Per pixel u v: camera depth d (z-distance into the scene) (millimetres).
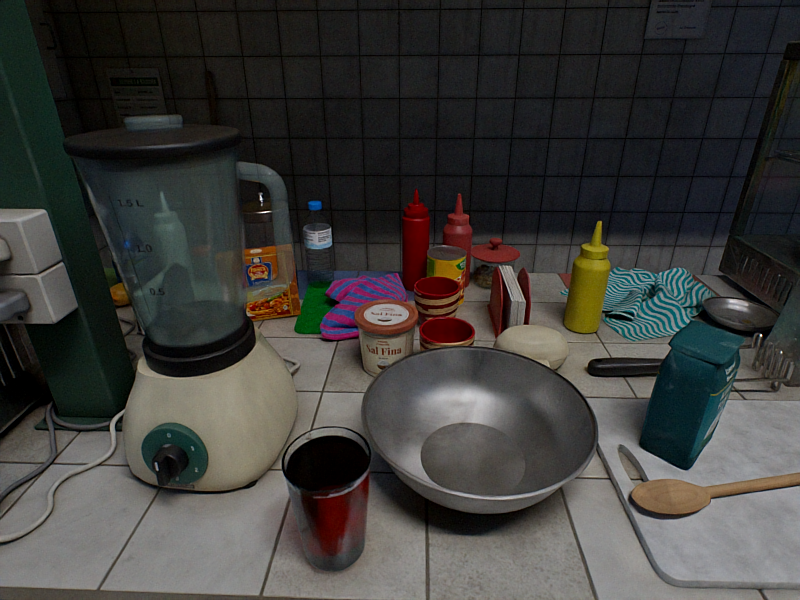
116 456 588
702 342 517
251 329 553
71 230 553
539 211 2065
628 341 822
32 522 504
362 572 453
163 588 440
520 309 789
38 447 602
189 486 521
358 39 1808
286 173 2037
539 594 434
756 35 1751
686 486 520
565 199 2038
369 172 2022
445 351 658
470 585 441
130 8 1794
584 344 814
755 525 484
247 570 455
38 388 654
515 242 2130
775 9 1714
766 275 906
